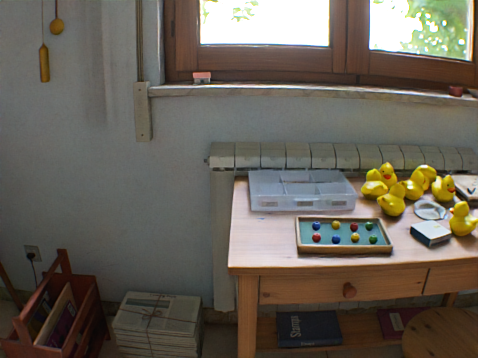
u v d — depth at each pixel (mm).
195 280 1538
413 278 798
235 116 1302
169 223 1450
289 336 1244
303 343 1223
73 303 1375
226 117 1304
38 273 1568
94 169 1383
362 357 1371
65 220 1464
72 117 1316
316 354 1410
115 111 1306
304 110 1288
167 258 1506
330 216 912
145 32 1209
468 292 1550
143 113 1253
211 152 1247
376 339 1234
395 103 1265
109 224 1462
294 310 1434
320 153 1237
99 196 1421
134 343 1313
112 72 1258
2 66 1248
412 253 778
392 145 1272
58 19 1168
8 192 1431
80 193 1420
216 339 1508
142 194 1412
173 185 1396
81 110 1306
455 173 1221
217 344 1480
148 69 1253
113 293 1582
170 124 1318
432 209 943
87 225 1467
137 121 1263
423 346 842
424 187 1074
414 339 871
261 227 909
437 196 1007
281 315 1350
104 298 1595
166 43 1307
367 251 782
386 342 1217
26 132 1339
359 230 869
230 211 1292
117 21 1196
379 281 801
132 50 1231
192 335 1278
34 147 1359
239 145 1277
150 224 1455
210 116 1305
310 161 1229
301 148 1259
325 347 1223
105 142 1346
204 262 1506
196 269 1519
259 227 909
